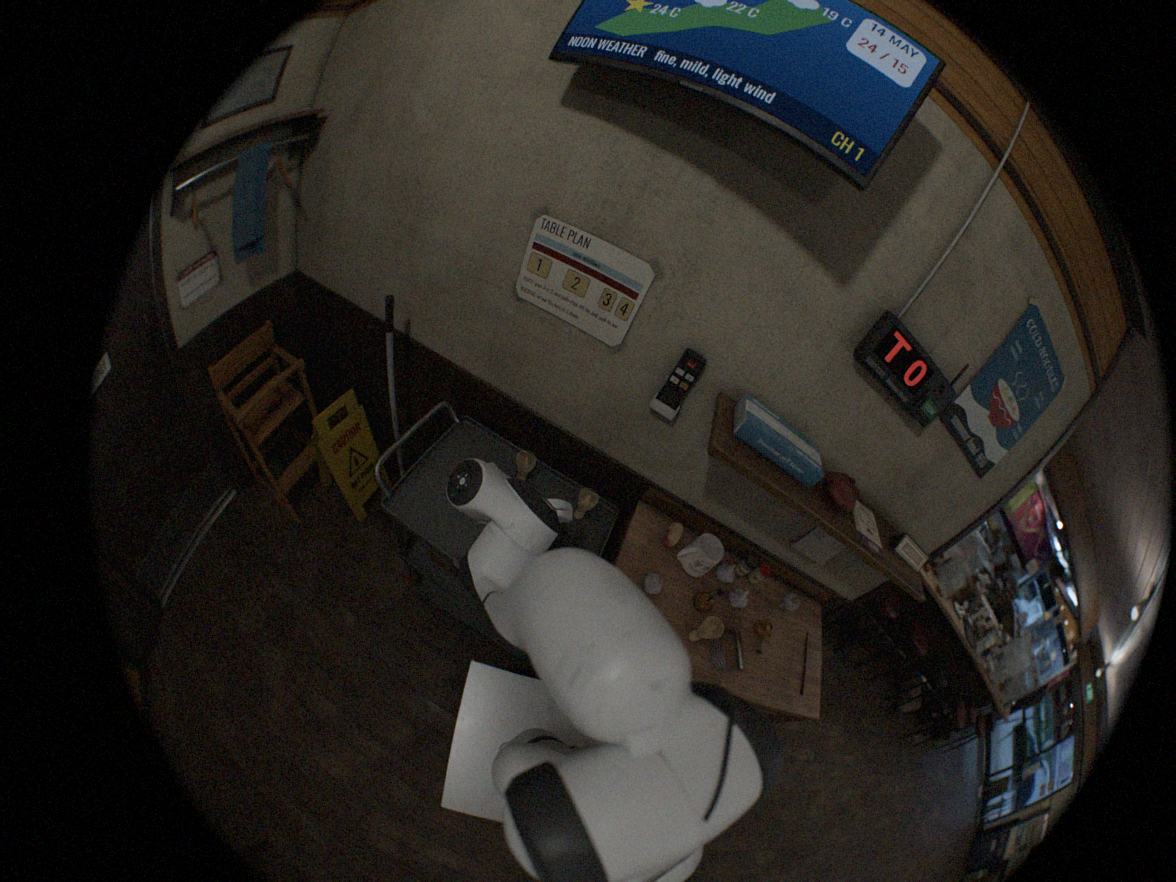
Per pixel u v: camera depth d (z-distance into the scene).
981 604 1.639
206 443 0.640
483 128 0.460
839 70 0.162
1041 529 1.944
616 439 0.934
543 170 0.522
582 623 0.201
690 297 0.635
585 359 0.802
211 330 0.479
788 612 1.006
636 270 0.625
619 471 1.006
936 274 0.404
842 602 1.098
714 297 0.620
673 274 0.614
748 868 0.892
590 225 0.588
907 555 0.712
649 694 0.170
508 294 0.739
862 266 0.471
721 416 0.670
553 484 1.000
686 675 0.192
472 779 0.503
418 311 0.837
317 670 0.818
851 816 1.191
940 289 0.417
